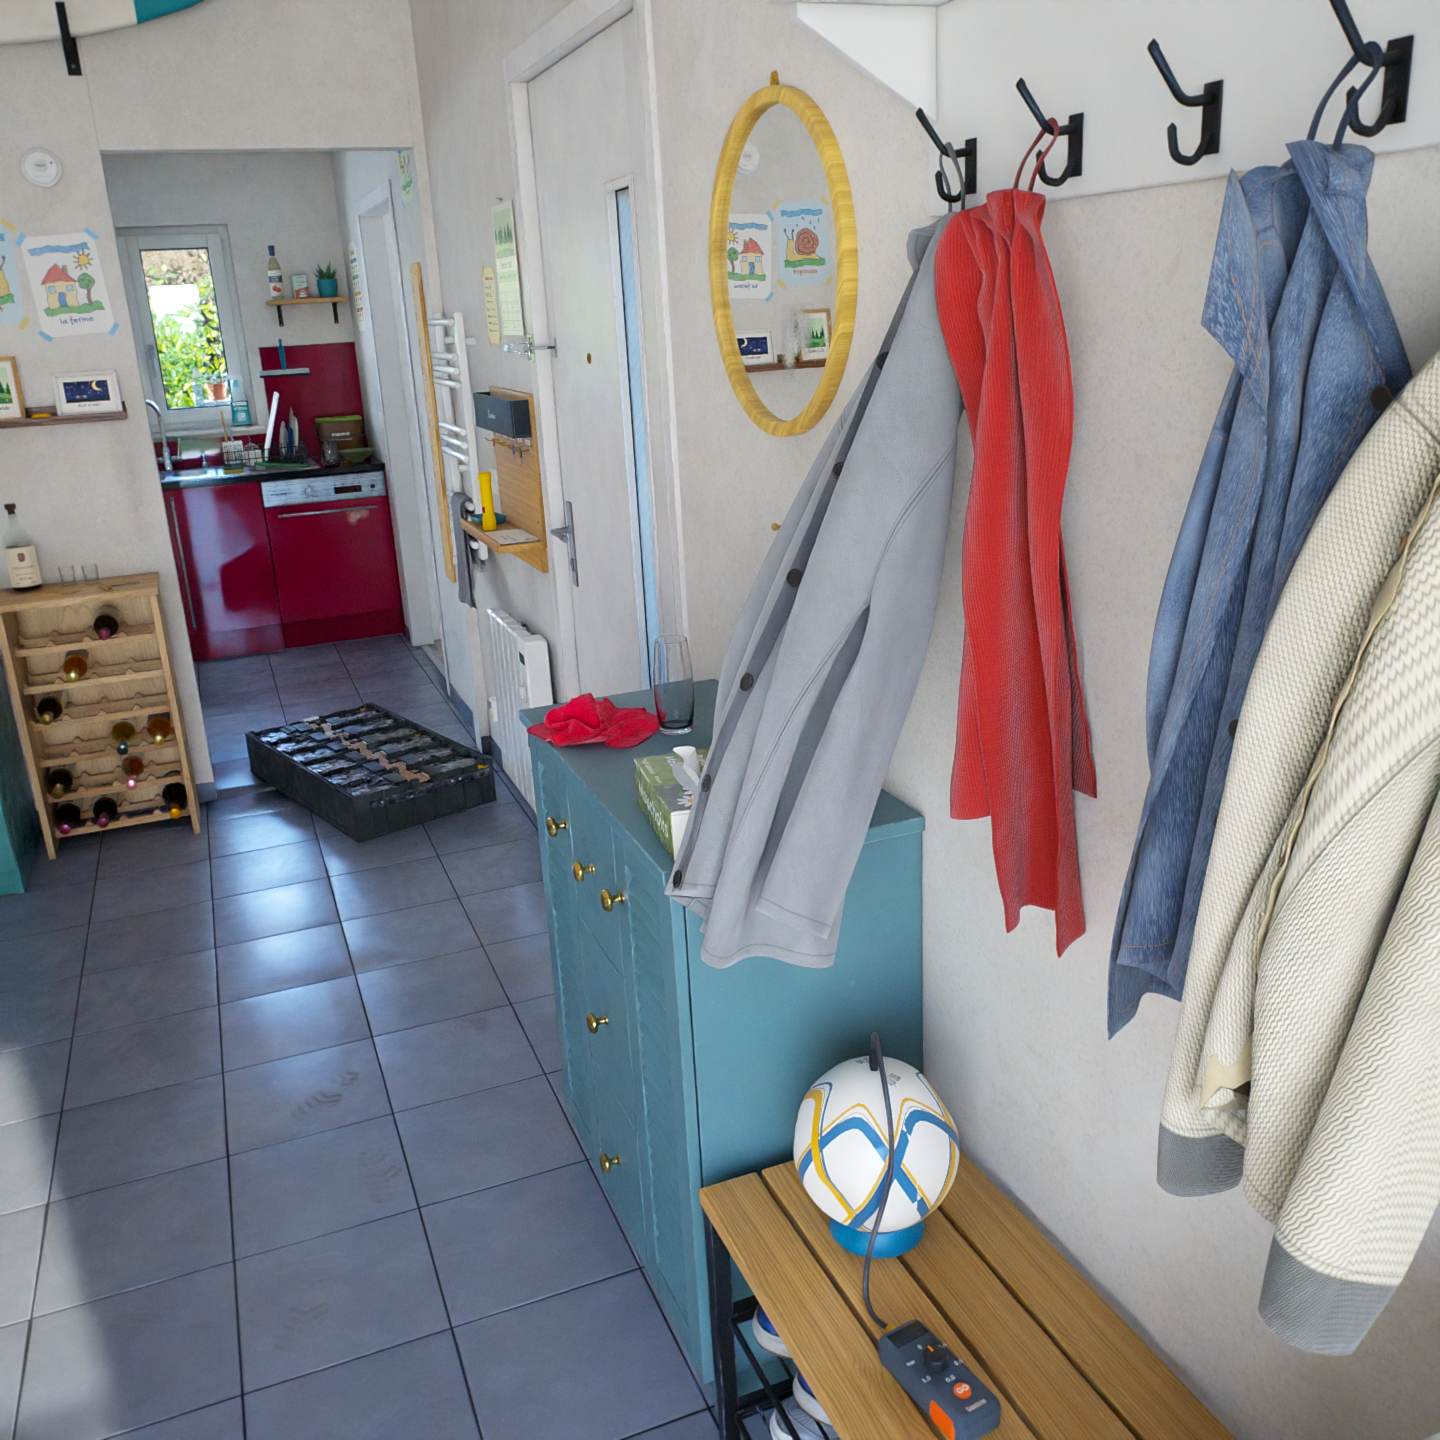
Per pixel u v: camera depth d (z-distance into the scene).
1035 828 1.518
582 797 2.080
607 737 2.180
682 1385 2.044
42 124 3.939
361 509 6.606
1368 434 0.867
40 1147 2.726
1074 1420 1.393
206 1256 2.382
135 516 4.321
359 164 5.786
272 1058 3.009
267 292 6.725
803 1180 1.629
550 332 3.371
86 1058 3.050
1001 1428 1.388
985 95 1.393
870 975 1.864
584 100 2.815
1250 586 0.986
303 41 4.138
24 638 4.236
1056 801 1.380
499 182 3.498
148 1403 2.064
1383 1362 1.177
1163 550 1.278
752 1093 1.841
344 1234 2.420
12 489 4.166
